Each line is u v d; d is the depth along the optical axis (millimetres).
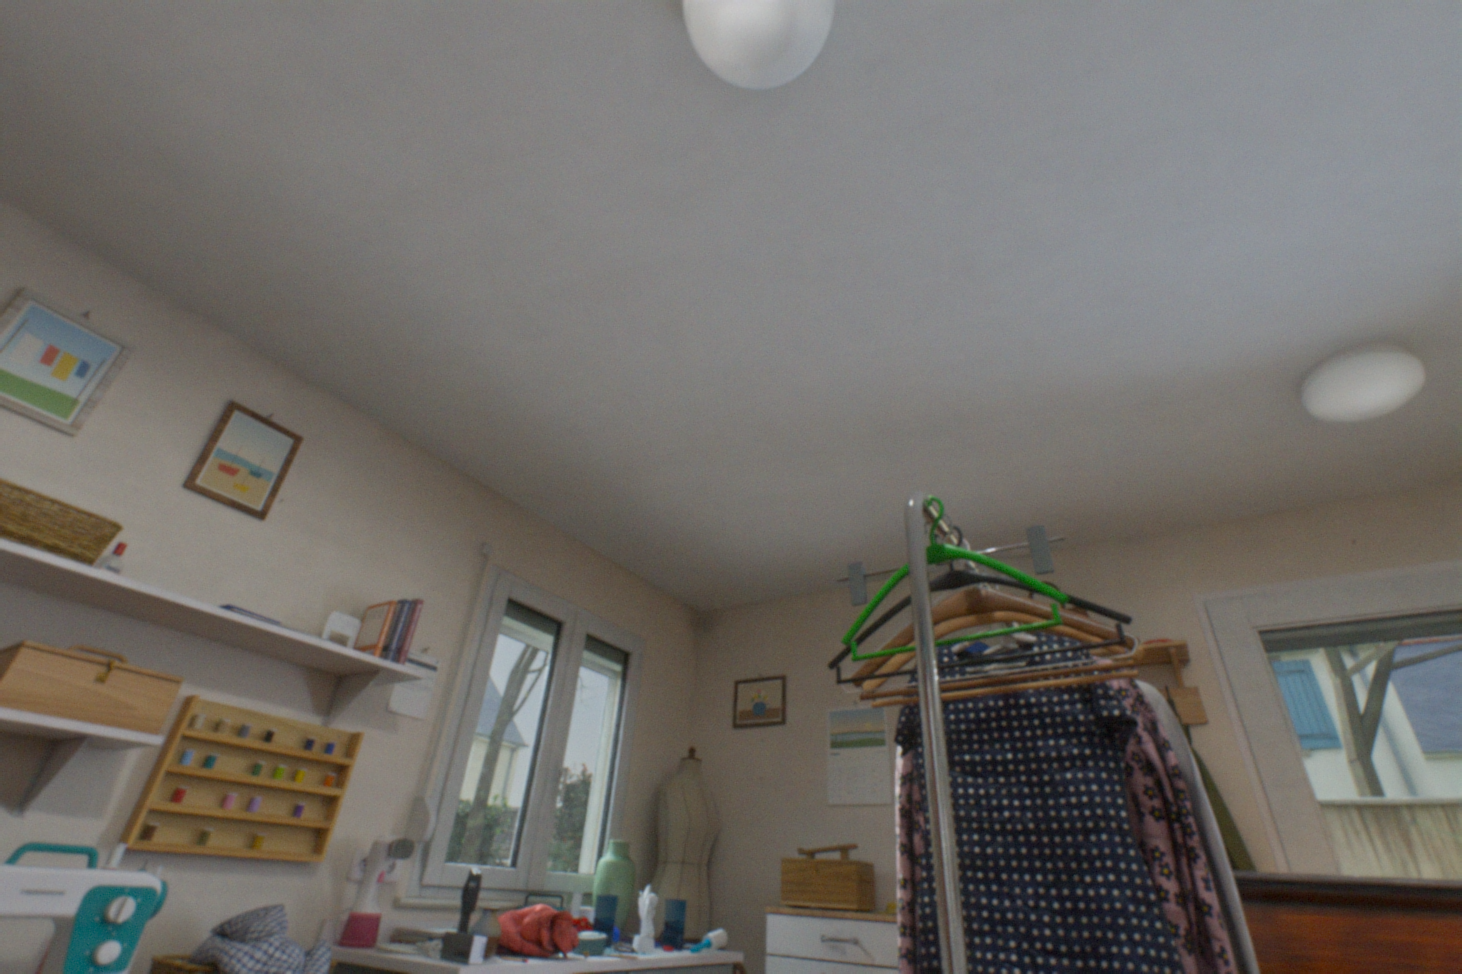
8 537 1409
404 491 2467
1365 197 1496
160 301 1941
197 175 1607
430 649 2409
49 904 1261
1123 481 2516
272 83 1409
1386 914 1144
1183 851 976
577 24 1281
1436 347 1864
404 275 1840
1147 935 902
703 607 3850
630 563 3385
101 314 1815
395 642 2101
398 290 1888
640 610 3460
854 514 2837
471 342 2055
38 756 1524
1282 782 2252
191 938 1675
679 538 3117
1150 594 2735
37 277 1719
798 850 2823
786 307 1865
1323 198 1504
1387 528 2432
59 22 1328
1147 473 2462
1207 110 1355
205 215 1705
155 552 1794
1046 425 2253
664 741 3381
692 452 2503
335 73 1384
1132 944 897
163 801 1685
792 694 3365
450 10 1272
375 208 1660
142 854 1635
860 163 1491
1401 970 1106
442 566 2529
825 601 3514
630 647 3300
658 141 1472
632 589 3444
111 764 1625
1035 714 1092
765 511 2856
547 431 2437
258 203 1665
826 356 2025
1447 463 2314
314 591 2117
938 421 2266
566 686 2873
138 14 1308
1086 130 1402
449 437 2504
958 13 1232
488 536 2744
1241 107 1346
